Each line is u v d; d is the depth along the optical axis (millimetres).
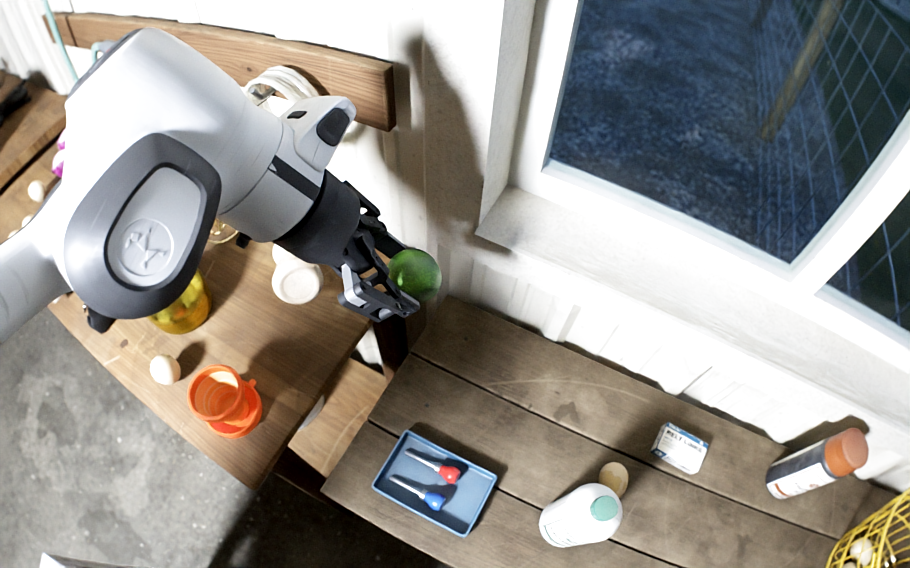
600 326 716
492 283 775
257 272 749
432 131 546
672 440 649
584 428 686
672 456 635
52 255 258
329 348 676
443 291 857
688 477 638
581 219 655
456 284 833
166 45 225
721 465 646
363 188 747
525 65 519
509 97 516
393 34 487
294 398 630
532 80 534
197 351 662
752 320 565
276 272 628
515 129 601
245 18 559
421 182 667
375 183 721
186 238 246
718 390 681
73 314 685
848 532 552
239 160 279
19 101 1037
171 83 228
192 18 595
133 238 221
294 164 310
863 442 468
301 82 522
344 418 1242
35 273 263
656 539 586
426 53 467
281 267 626
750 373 580
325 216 348
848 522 566
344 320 704
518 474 646
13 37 1016
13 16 903
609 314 645
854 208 421
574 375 737
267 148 290
